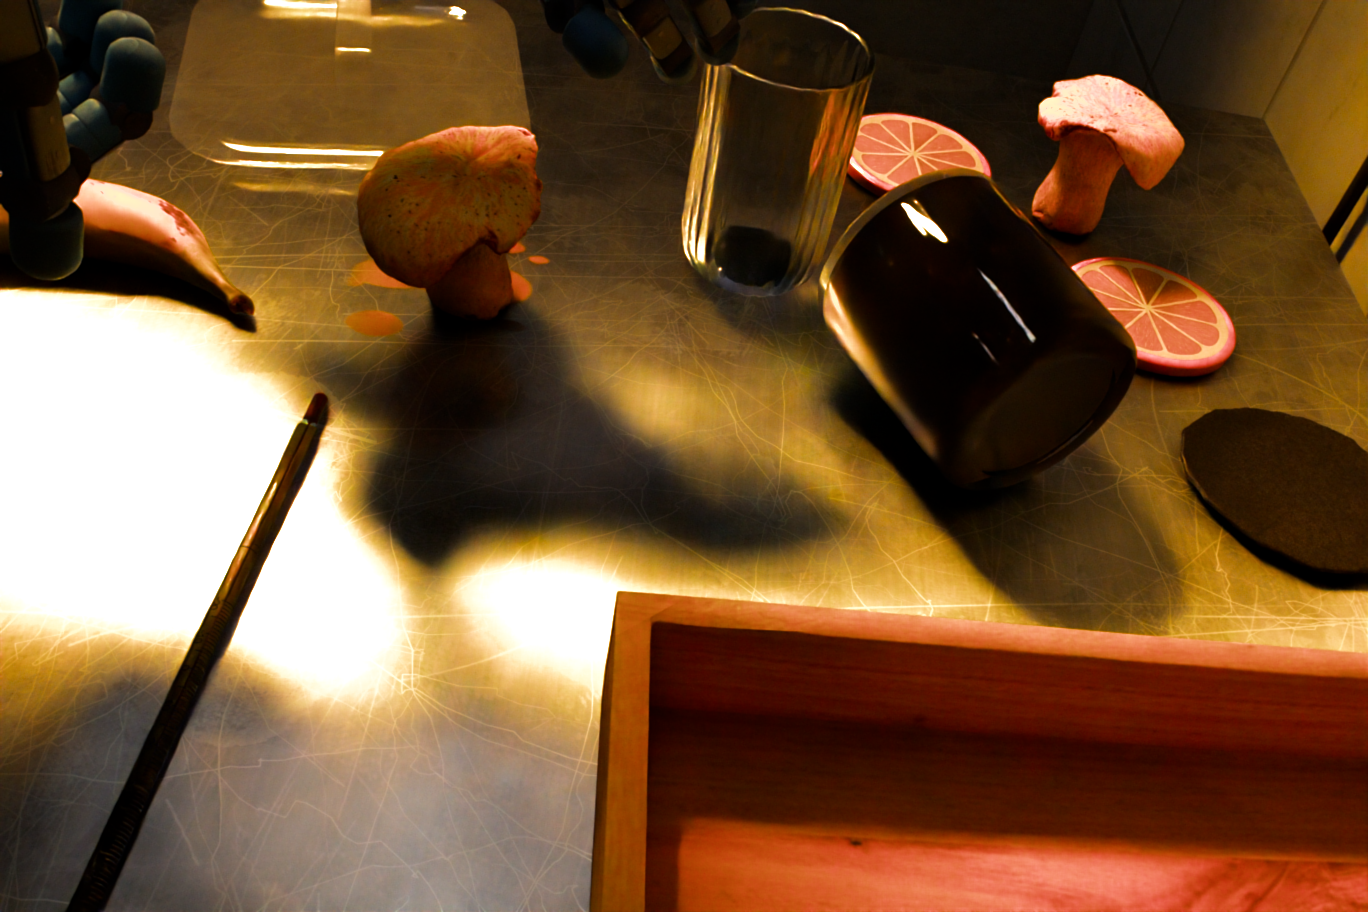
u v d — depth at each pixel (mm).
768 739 352
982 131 641
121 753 333
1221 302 561
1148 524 452
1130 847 343
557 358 471
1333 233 631
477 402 447
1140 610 422
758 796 338
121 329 448
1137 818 350
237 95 566
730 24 407
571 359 471
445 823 332
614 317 493
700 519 422
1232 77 795
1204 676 343
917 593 413
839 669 340
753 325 502
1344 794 366
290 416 429
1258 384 521
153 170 518
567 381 462
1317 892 341
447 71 608
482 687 363
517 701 362
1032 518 446
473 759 346
